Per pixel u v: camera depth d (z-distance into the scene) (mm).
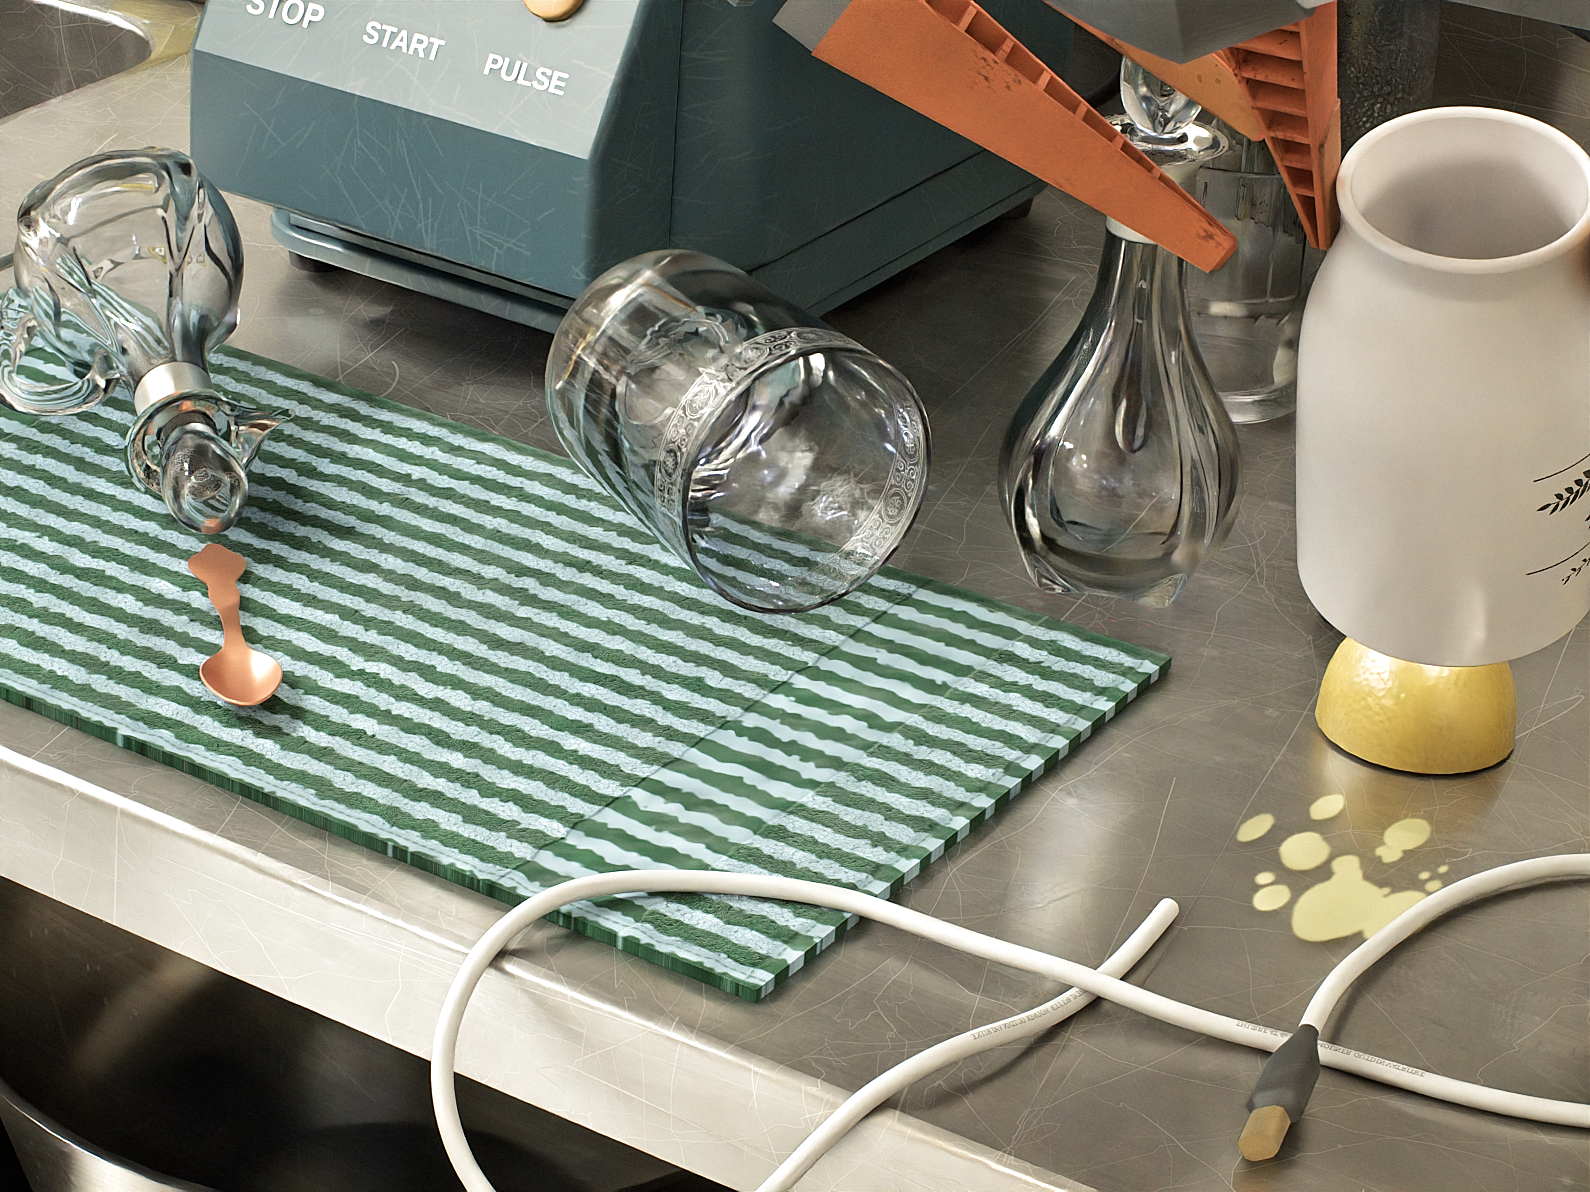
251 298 1389
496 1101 1505
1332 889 1068
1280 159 942
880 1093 958
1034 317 1421
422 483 1251
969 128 931
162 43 1627
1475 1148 961
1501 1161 957
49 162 1496
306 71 1301
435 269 1371
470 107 1271
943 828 1078
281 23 1308
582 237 1262
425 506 1237
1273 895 1063
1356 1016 1013
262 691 1113
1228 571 1244
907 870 1056
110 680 1120
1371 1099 978
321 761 1087
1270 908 1057
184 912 1067
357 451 1270
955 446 1315
